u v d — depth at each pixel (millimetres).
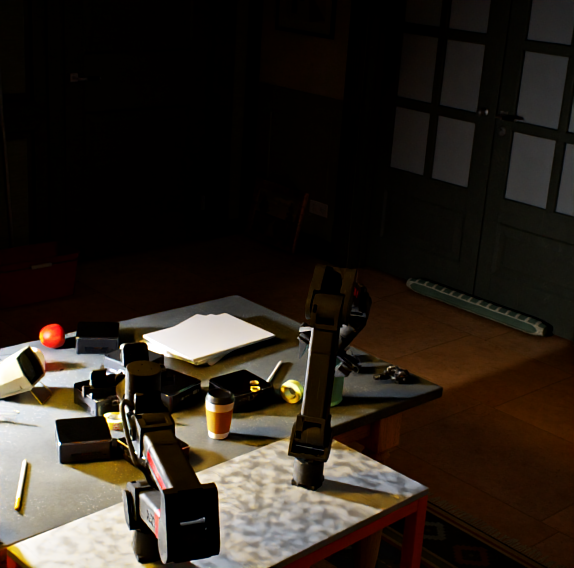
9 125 5459
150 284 5714
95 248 6033
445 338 5228
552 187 5197
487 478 3908
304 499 2122
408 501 2157
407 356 4975
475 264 5619
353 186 6049
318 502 2114
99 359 2787
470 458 4047
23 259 5443
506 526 3600
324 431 2139
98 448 2265
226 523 2020
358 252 6197
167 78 6032
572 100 5043
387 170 5986
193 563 1890
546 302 5343
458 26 5468
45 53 5479
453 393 4608
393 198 6003
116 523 1997
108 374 2691
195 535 1631
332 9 5900
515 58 5225
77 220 5898
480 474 3933
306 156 6300
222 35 6193
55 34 5476
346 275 2141
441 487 3822
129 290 5602
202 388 2655
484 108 5410
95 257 6051
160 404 1864
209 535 1638
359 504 2117
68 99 5644
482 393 4628
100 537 1950
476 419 4376
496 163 5419
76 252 5420
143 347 1922
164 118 6101
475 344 5177
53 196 5740
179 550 1619
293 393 2661
